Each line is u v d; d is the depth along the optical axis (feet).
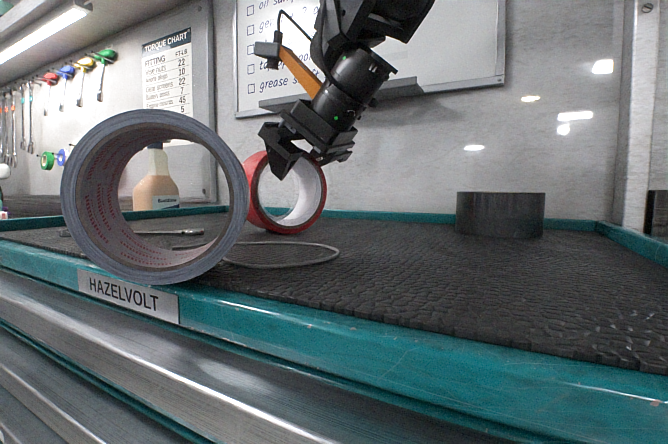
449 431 0.423
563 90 1.545
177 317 0.669
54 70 3.782
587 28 1.475
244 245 1.104
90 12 2.666
